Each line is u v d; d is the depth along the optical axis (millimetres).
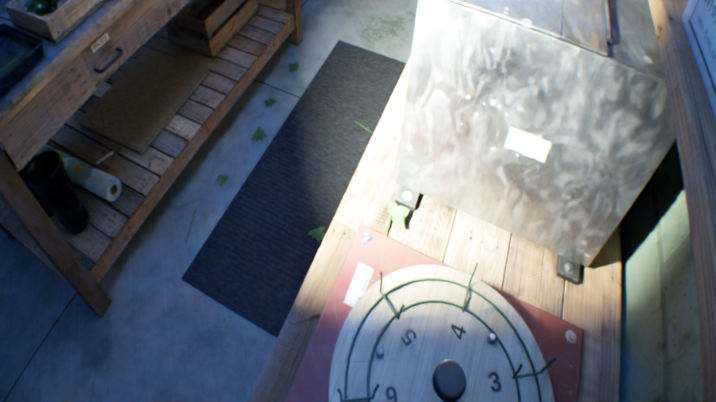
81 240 1576
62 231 1598
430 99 669
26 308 1635
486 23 546
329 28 2815
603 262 750
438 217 805
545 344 648
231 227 1886
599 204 633
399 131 938
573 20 532
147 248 1821
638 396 584
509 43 548
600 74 510
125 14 1336
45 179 1473
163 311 1656
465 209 789
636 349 634
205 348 1575
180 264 1779
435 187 790
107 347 1562
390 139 923
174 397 1468
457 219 803
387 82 2486
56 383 1469
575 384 611
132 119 1936
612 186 601
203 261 1785
